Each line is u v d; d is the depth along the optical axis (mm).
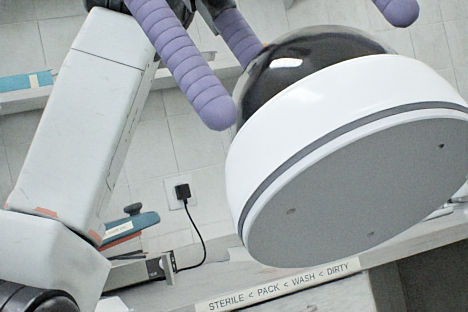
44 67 2392
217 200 2591
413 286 2815
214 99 431
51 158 851
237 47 540
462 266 2622
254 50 536
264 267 2125
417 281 2795
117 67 876
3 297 805
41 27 2400
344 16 2878
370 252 2044
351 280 2038
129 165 2476
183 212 2537
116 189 2450
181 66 438
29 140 2351
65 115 860
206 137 2597
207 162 2590
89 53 880
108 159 855
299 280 1947
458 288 2652
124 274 2293
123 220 2325
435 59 3039
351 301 2032
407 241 2097
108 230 2298
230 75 2575
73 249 836
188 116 2577
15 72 2353
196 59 439
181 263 2492
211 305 1842
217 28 549
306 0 2815
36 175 847
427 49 3027
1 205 2298
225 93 435
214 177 2595
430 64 3026
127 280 2295
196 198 2561
